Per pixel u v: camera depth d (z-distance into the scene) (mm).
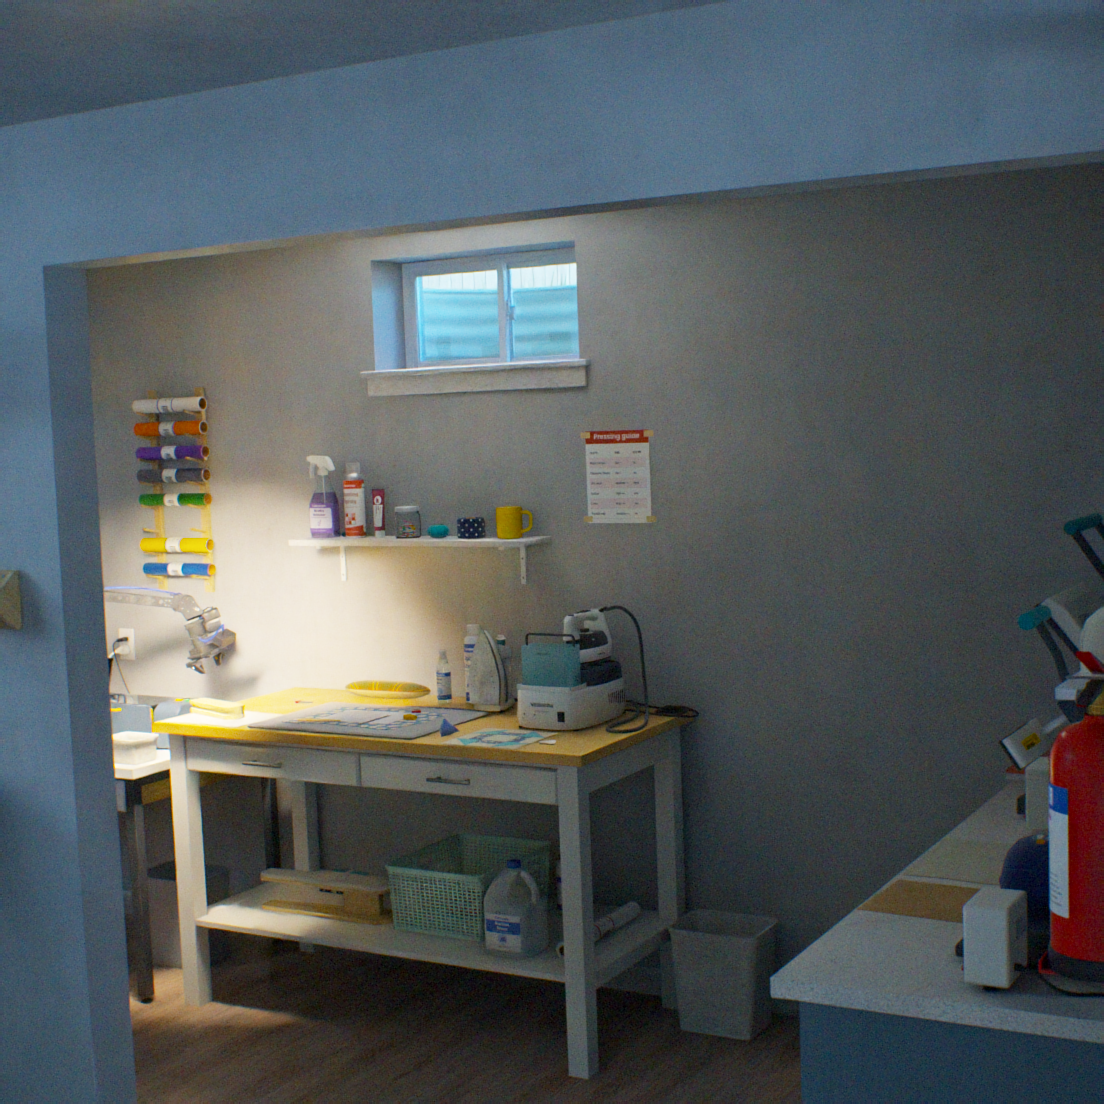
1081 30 2259
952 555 4571
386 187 2840
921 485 4597
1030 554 4466
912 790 4687
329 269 5517
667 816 4962
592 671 4818
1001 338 4452
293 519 5683
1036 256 4387
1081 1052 2705
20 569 3357
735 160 2524
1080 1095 2712
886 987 2882
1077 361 4360
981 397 4493
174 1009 5166
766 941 4768
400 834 5579
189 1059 4746
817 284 4693
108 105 3111
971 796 4605
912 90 2381
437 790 4661
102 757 3404
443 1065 4638
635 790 5124
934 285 4529
